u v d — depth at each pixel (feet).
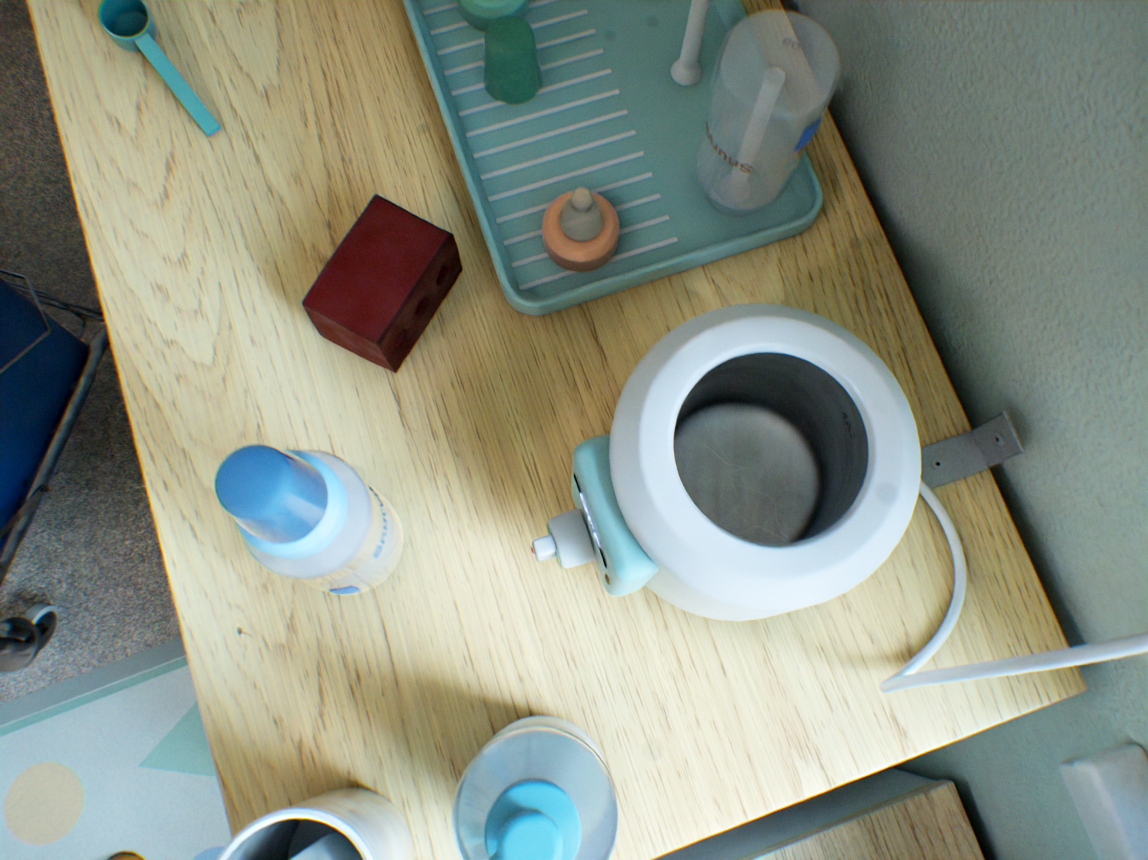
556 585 1.791
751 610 1.413
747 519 1.668
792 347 1.435
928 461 1.867
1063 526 1.792
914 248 2.001
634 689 1.752
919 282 2.027
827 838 2.566
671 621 1.783
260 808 1.681
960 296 1.886
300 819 1.650
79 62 2.015
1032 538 1.914
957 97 1.684
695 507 1.377
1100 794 1.743
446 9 2.052
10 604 4.598
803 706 1.755
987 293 1.790
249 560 1.782
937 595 1.812
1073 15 1.354
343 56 2.041
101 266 1.909
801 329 1.441
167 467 1.818
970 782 2.644
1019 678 1.781
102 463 4.775
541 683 1.748
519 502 1.826
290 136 1.992
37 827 4.344
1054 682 1.782
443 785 1.701
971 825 2.740
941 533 1.841
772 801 1.714
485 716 1.731
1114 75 1.315
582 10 2.066
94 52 2.022
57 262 5.018
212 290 1.905
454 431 1.855
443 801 1.694
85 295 4.980
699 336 1.433
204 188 1.957
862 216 1.995
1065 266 1.546
